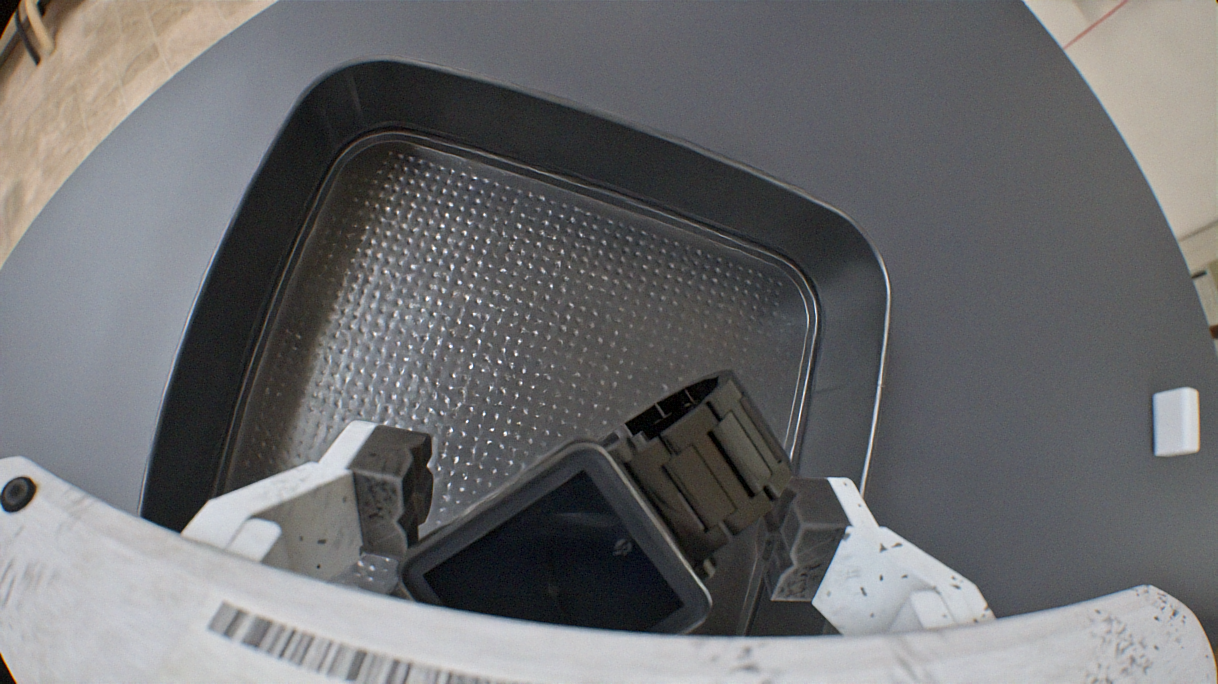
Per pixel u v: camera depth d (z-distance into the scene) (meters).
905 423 0.271
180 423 0.160
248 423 0.205
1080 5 0.484
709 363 0.253
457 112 0.219
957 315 0.294
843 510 0.089
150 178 0.211
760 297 0.265
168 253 0.208
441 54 0.256
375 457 0.085
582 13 0.279
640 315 0.251
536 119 0.213
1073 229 0.345
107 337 0.193
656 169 0.227
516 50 0.265
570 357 0.241
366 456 0.085
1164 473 0.335
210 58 0.228
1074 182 0.361
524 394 0.234
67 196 0.195
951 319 0.292
